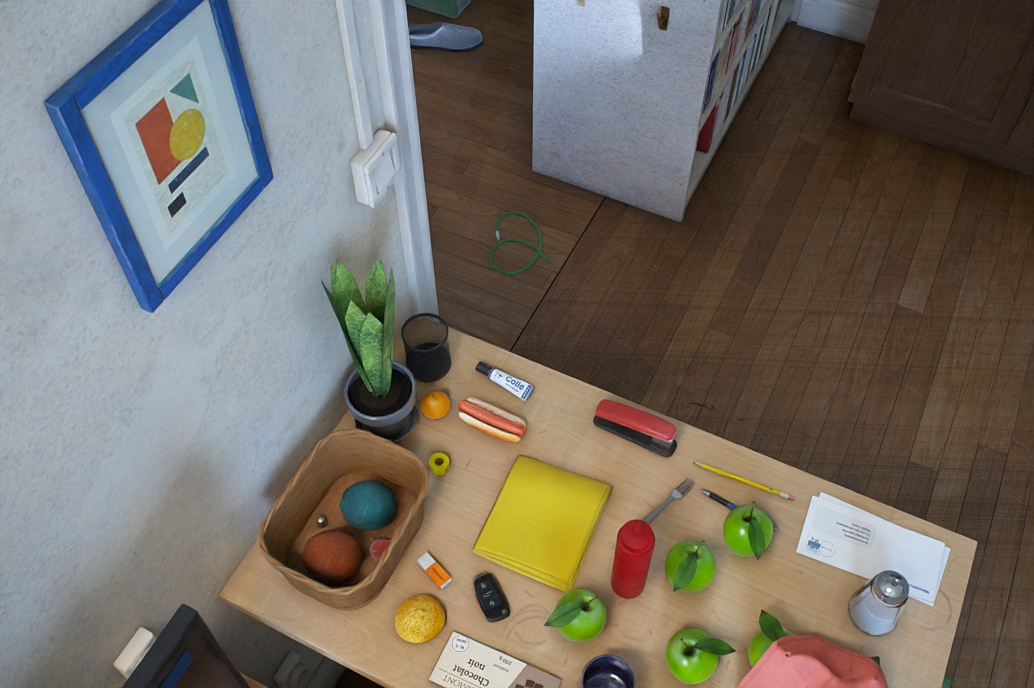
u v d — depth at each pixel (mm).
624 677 1473
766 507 1655
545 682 1474
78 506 1157
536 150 3095
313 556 1533
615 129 2881
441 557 1603
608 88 2780
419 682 1484
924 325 2809
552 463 1705
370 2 1341
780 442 2584
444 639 1523
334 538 1542
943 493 2496
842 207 3079
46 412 1048
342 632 1529
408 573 1587
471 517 1645
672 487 1678
